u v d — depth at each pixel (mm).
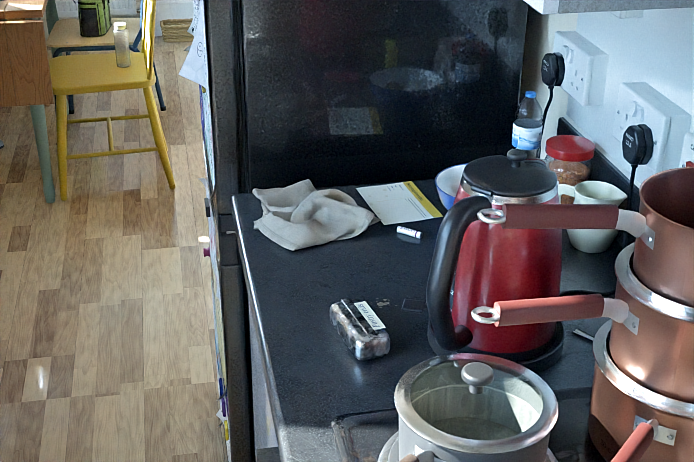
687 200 1067
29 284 3227
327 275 1483
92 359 2857
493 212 970
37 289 3199
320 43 1752
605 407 1066
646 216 981
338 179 1880
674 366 987
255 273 1487
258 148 1821
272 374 1261
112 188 3879
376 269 1500
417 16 1762
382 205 1694
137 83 3661
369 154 1869
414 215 1661
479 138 1897
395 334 1344
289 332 1346
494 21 1794
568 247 1566
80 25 4127
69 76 3702
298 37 1739
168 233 3548
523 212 957
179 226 3597
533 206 960
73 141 4298
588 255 1543
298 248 1547
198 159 4135
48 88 3482
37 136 3628
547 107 1732
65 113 4010
